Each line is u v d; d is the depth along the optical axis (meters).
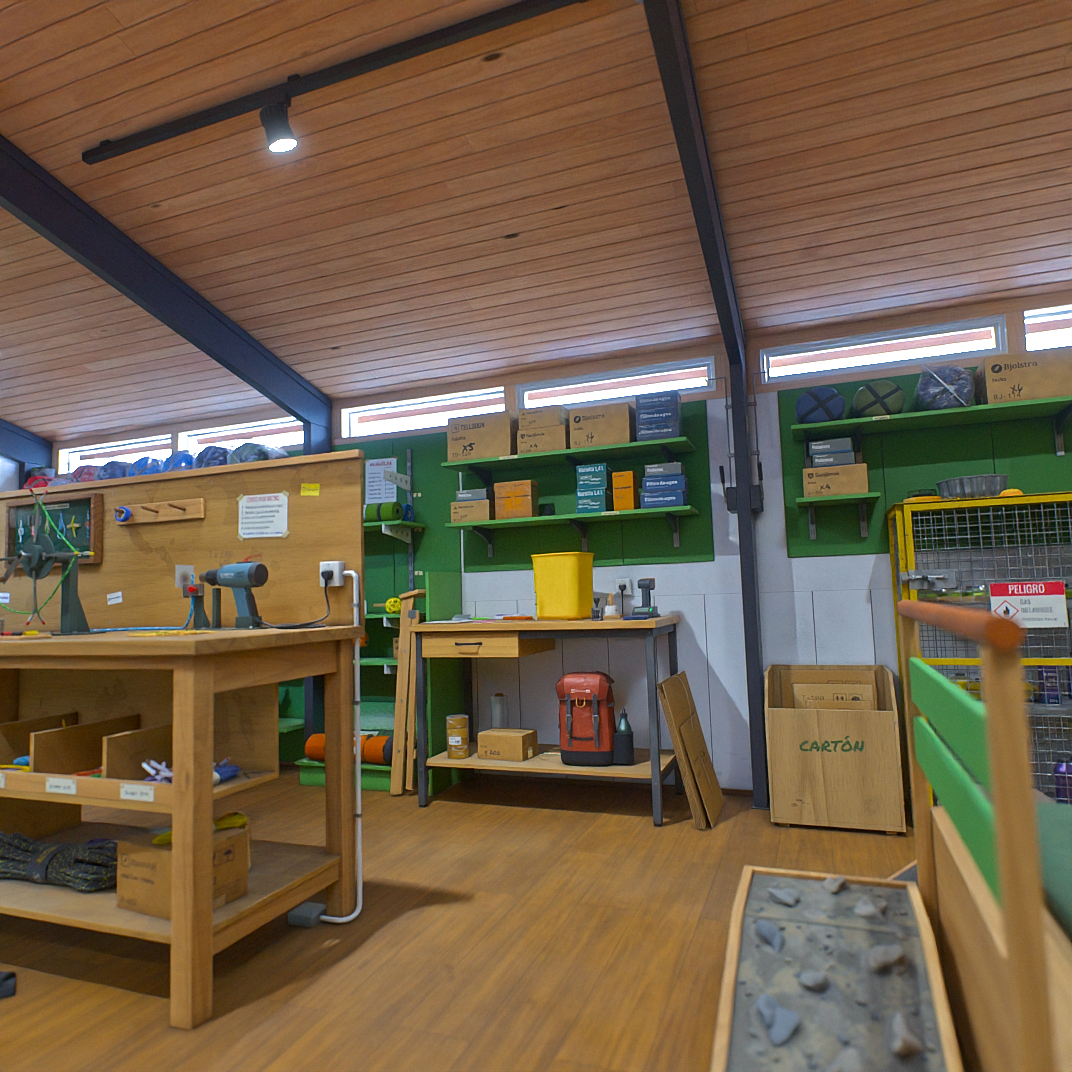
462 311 3.576
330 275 3.383
